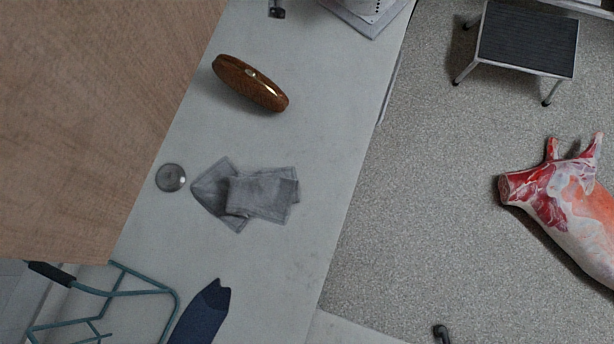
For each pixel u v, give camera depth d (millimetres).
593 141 1718
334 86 997
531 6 2061
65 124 239
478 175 1838
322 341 972
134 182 345
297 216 914
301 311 860
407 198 1821
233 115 985
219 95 1001
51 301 836
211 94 1003
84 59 237
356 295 1718
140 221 924
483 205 1801
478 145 1875
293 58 1021
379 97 985
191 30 354
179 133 978
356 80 999
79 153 261
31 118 213
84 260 308
